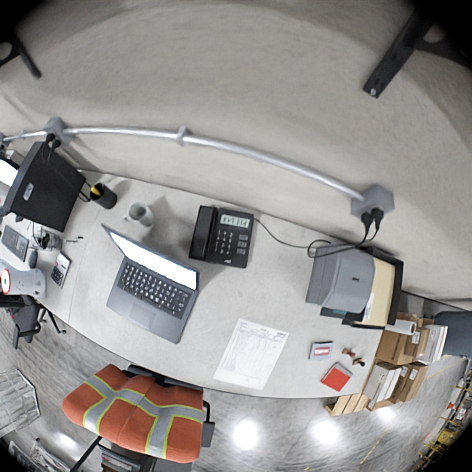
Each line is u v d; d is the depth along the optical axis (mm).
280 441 1031
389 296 596
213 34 139
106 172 712
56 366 1046
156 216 688
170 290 615
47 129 320
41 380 945
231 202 712
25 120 301
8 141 411
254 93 235
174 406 458
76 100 268
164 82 238
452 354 658
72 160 635
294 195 519
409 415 963
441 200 228
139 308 595
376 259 628
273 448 1003
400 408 1040
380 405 902
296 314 638
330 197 457
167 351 582
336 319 639
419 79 75
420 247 465
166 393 545
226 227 652
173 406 458
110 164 621
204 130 358
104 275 625
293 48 137
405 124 156
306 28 100
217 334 609
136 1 69
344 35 87
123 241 468
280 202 591
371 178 315
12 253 576
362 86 146
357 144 253
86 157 588
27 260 596
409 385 731
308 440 1023
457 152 112
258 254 679
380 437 914
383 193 314
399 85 107
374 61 99
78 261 627
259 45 146
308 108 230
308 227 714
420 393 1067
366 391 1015
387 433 918
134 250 497
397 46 55
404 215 364
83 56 148
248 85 222
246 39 141
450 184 175
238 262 629
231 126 328
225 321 621
